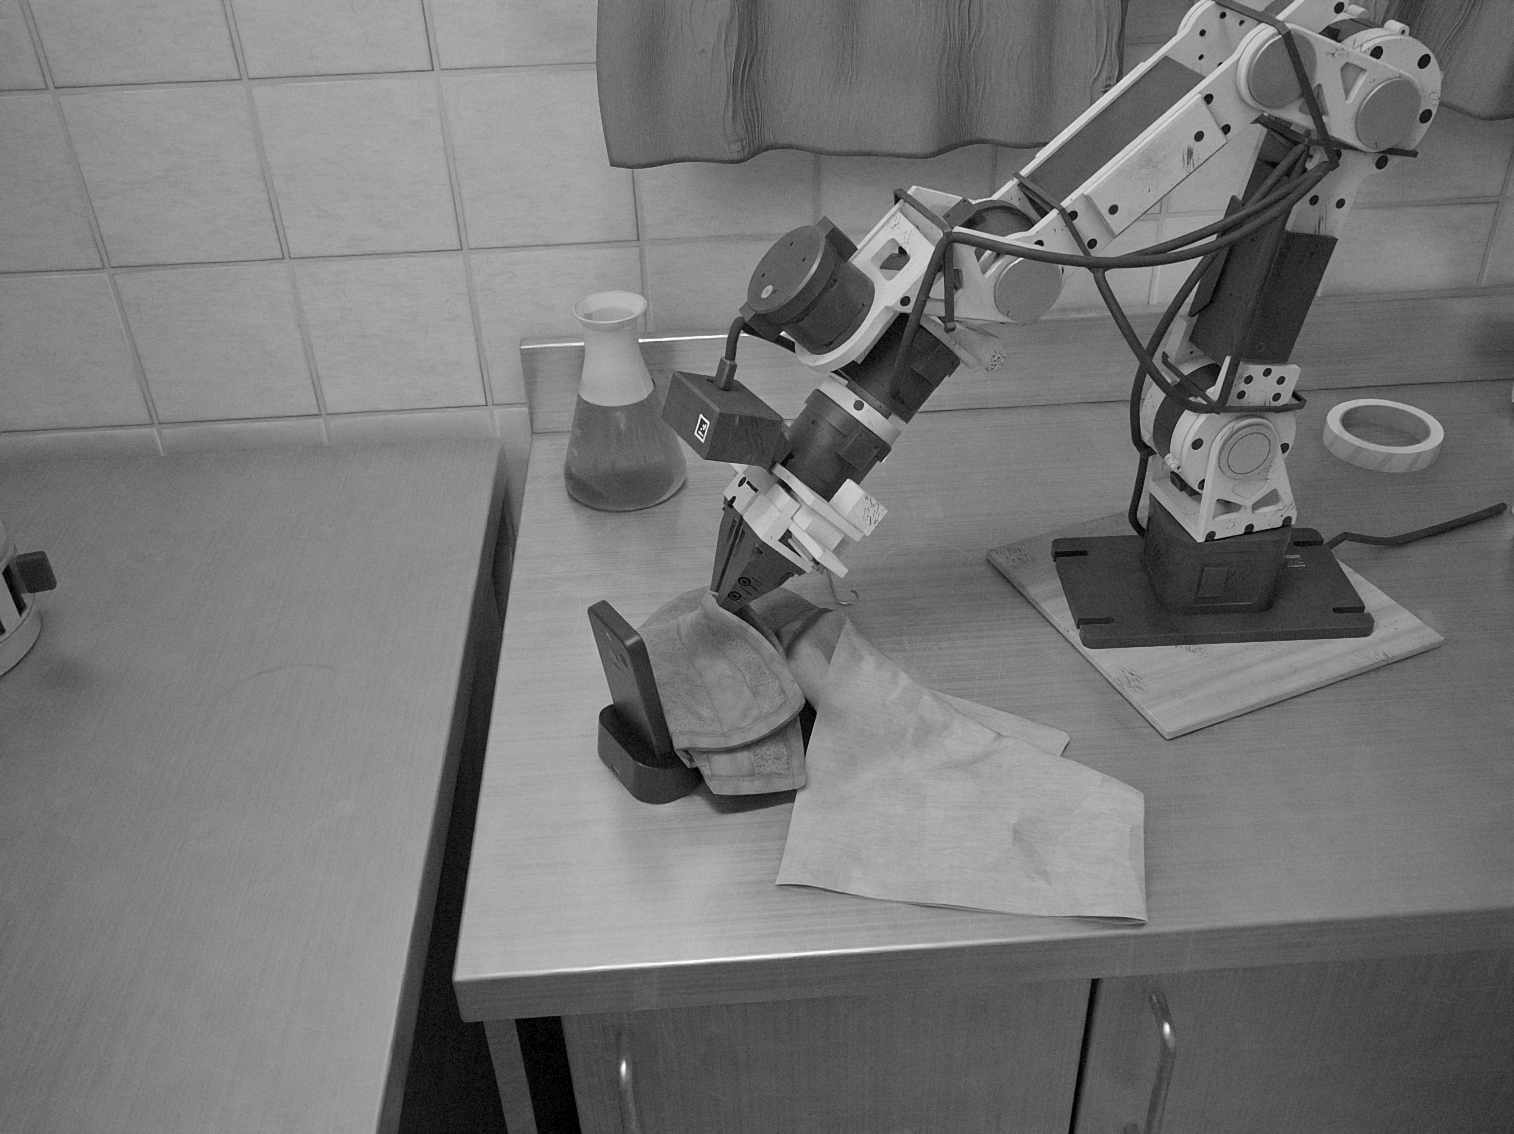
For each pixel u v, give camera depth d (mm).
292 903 863
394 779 949
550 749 969
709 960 819
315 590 1129
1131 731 966
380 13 1124
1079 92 1095
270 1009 799
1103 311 1294
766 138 1115
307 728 994
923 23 1048
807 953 821
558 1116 1083
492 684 1364
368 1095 752
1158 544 1051
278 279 1244
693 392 839
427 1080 989
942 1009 897
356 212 1214
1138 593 1062
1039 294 846
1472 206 1275
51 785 954
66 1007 804
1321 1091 973
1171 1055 879
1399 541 1132
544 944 831
